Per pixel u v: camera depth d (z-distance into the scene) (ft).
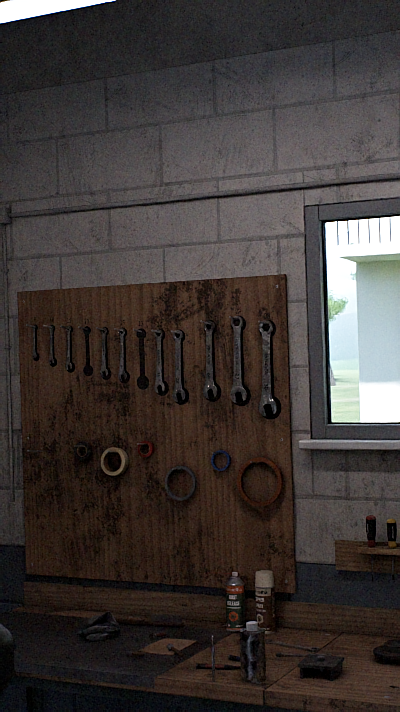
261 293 12.646
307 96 12.443
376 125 12.094
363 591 12.228
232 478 12.840
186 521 13.114
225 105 12.892
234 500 12.832
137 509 13.409
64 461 13.867
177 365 13.071
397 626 11.972
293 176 12.533
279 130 12.597
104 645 12.017
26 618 13.393
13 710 14.357
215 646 11.855
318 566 12.459
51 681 11.465
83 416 13.733
